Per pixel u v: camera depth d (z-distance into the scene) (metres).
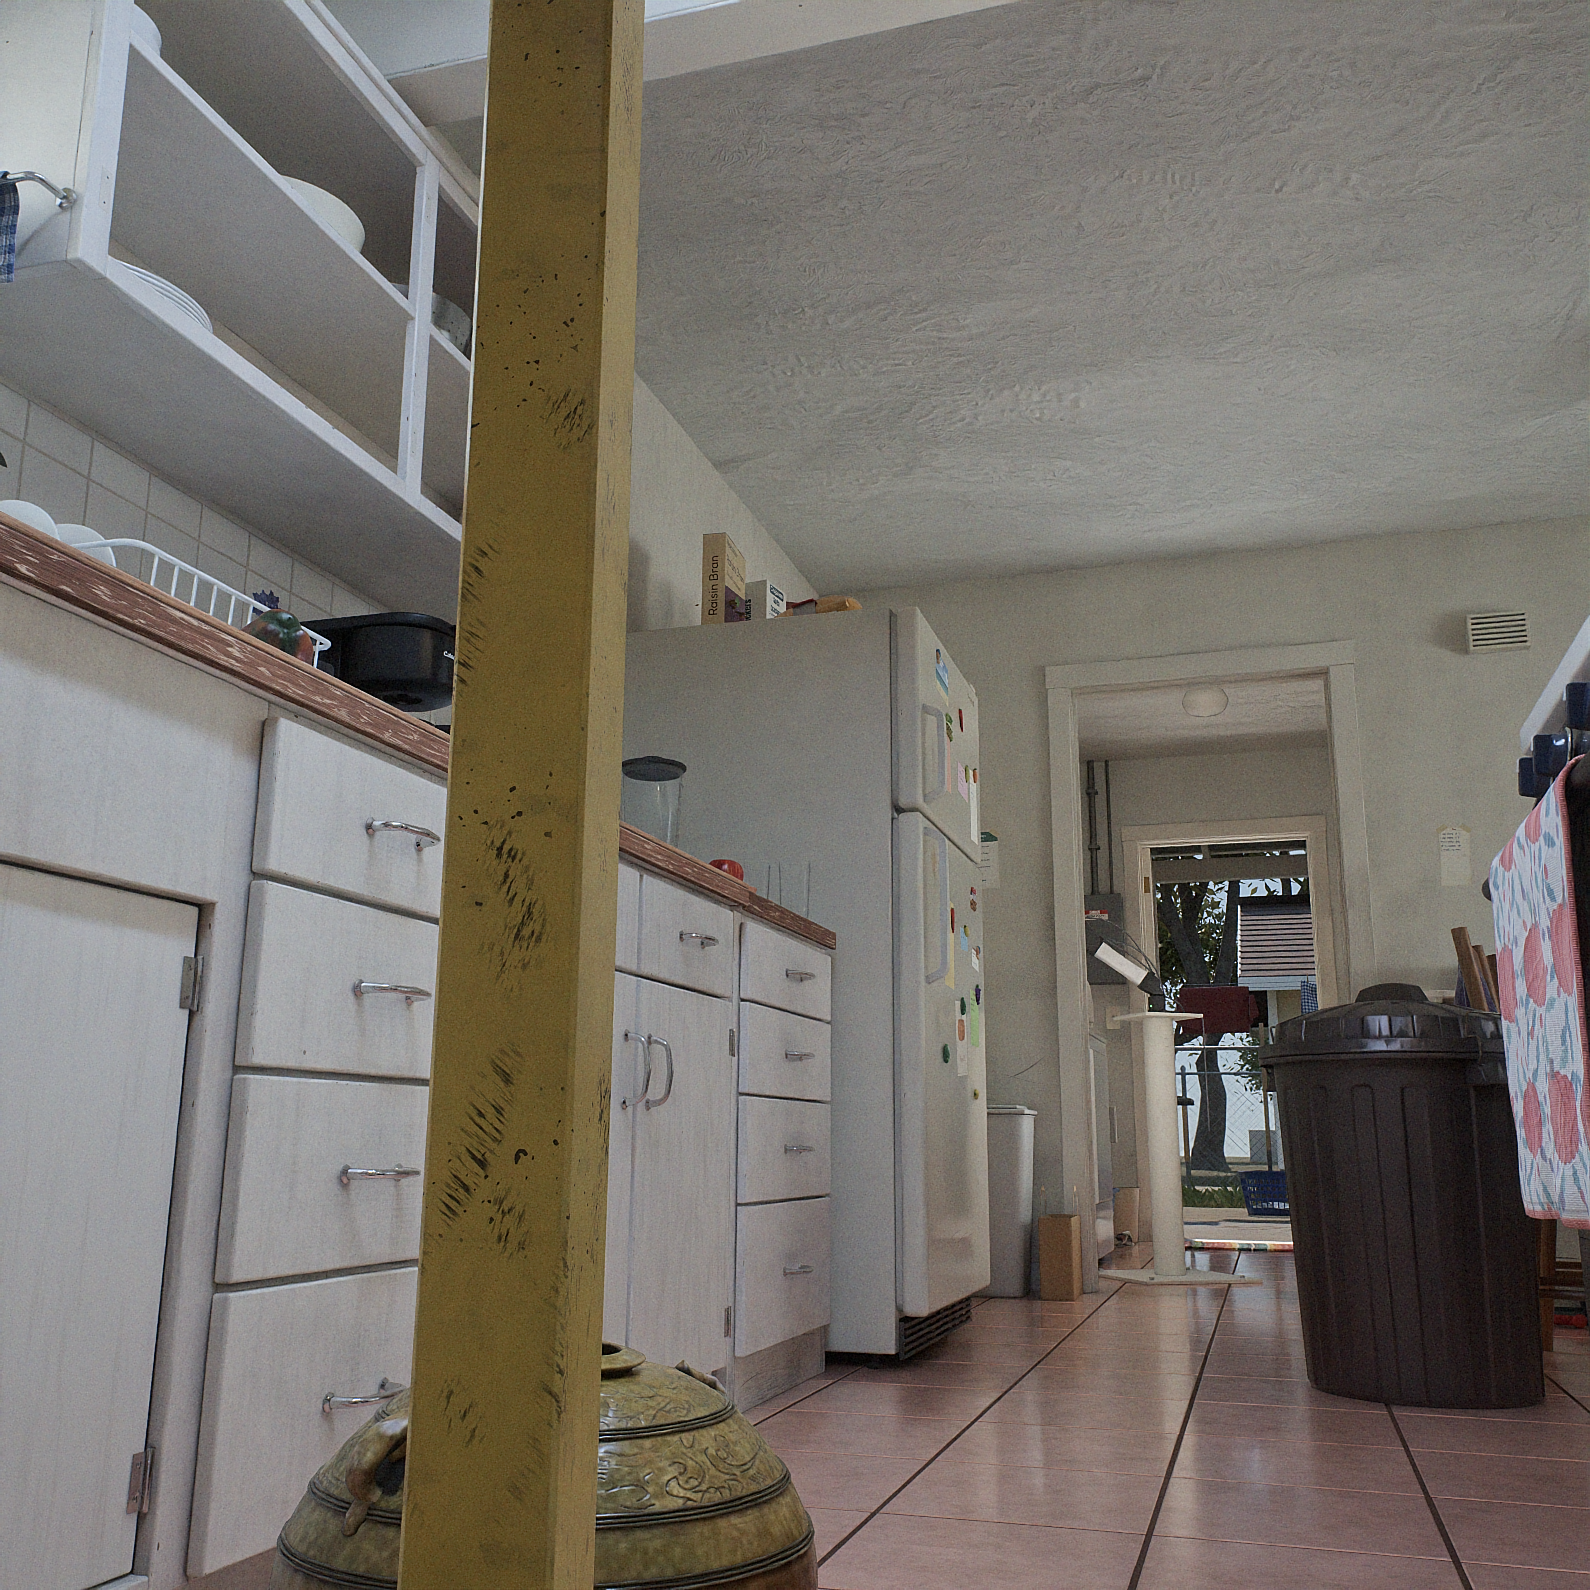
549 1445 0.345
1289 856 9.711
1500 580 4.917
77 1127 1.219
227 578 2.328
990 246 3.435
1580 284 3.591
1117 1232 7.288
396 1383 1.542
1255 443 4.387
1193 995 11.632
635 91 0.452
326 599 2.574
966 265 3.509
